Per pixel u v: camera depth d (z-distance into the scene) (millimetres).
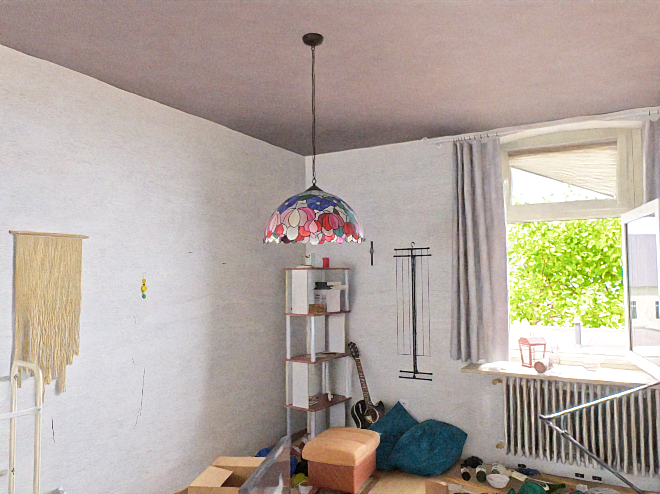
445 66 2946
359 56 2800
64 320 2837
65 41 2589
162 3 2238
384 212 4675
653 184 3585
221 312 3970
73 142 2935
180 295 3607
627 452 3521
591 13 2360
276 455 2815
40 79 2779
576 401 3683
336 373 4847
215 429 3867
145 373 3320
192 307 3704
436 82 3190
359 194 4808
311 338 4231
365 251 4753
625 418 3532
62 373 2820
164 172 3518
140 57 2786
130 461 3197
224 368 3978
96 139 3066
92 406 2982
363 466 3568
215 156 3972
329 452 3448
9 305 2597
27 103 2713
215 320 3908
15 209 2640
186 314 3650
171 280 3540
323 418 4743
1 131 2593
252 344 4288
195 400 3698
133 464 3215
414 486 3712
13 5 2243
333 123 4030
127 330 3211
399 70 2997
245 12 2321
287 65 2910
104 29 2467
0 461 2535
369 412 4429
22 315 2640
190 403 3654
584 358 4034
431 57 2822
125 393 3182
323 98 3459
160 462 3402
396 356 4559
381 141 4588
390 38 2590
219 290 3959
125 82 3141
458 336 4183
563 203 4139
